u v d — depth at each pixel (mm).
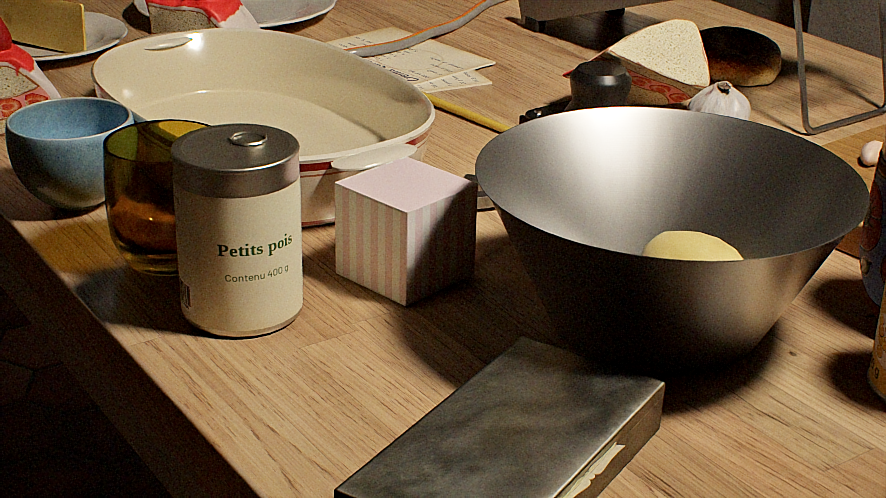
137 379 797
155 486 1988
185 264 809
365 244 865
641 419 710
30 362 2293
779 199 859
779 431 740
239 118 1129
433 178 877
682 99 1178
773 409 760
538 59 1315
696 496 685
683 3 1508
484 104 1197
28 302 1122
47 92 1098
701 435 735
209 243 790
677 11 1479
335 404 755
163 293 867
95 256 912
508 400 707
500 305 863
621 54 1124
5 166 1047
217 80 1185
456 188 863
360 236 866
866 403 768
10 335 2373
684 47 1160
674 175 897
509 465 655
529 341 763
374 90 1102
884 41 1187
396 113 1077
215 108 1149
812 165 844
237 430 729
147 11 1363
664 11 1477
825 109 1208
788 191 855
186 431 746
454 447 667
